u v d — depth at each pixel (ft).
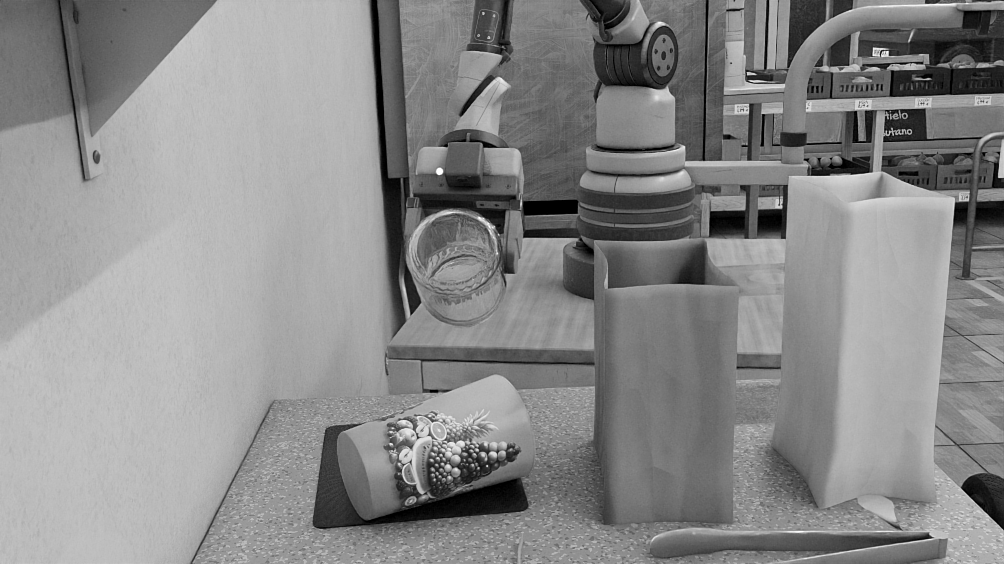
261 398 2.936
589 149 3.876
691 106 6.655
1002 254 15.536
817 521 2.250
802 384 2.474
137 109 1.951
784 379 2.573
